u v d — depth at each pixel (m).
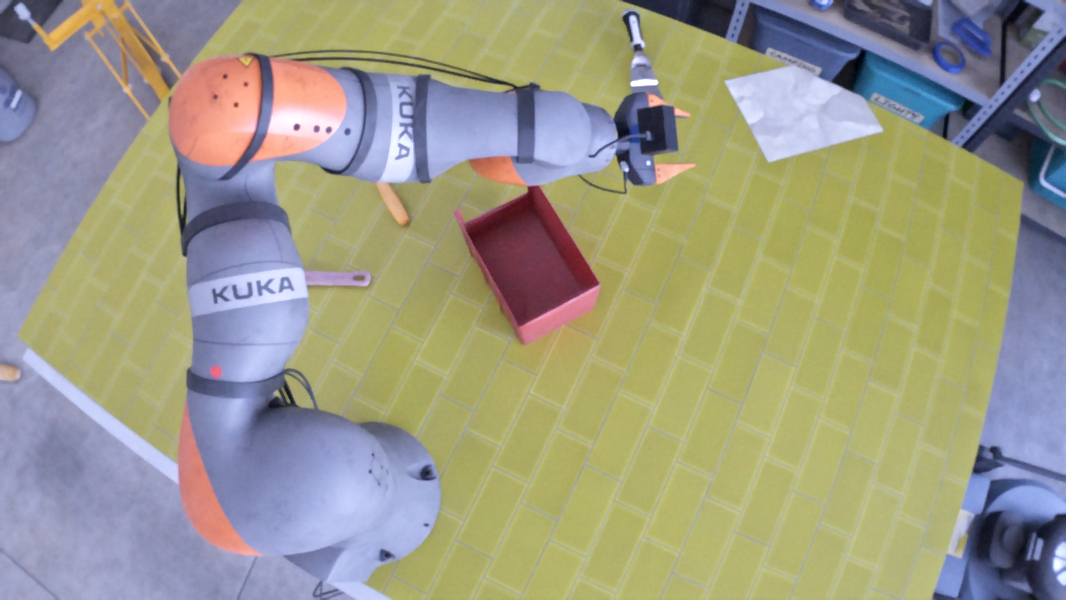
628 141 0.921
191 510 0.637
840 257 1.153
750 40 2.260
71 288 1.173
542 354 1.109
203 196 0.667
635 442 1.058
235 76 0.575
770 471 1.035
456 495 1.037
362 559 0.939
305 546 0.648
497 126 0.746
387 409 1.084
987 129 1.782
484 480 1.044
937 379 1.074
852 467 1.032
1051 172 1.912
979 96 1.689
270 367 0.661
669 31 1.328
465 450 1.060
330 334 1.128
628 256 1.162
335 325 1.134
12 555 1.797
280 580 1.794
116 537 1.828
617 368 1.098
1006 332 1.982
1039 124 1.634
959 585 1.570
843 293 1.131
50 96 2.440
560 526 1.018
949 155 1.224
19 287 2.130
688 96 1.271
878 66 1.864
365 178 0.747
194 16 2.530
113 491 1.878
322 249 1.181
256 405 0.673
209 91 0.566
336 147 0.673
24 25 2.606
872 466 1.030
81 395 1.102
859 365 1.088
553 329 1.111
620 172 1.217
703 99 1.268
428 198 1.209
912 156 1.223
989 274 1.136
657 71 1.292
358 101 0.674
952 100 1.824
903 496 1.011
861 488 1.019
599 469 1.045
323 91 0.640
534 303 1.134
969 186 1.200
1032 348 1.960
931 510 1.000
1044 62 1.445
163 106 1.311
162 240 1.200
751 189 1.201
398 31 1.345
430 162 0.750
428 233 1.186
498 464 1.052
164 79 2.417
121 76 2.442
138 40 2.267
